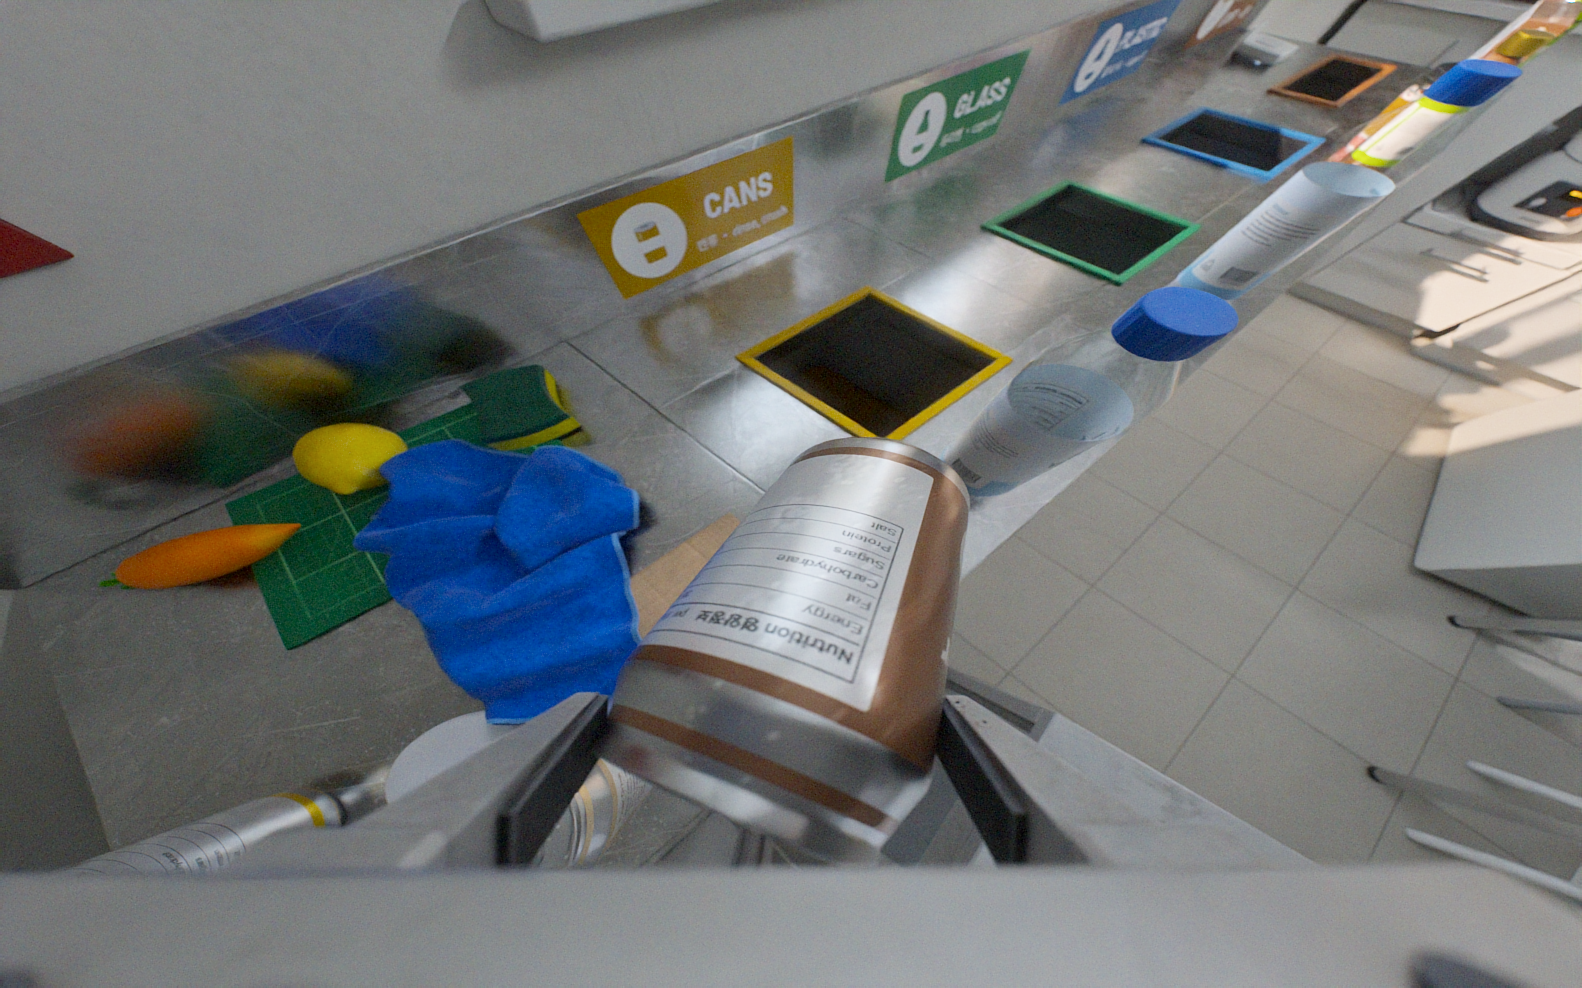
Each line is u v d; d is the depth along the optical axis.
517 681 0.257
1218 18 0.729
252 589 0.299
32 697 0.382
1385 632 1.099
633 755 0.062
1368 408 1.455
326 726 0.259
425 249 0.290
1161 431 1.405
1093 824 0.051
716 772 0.058
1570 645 1.085
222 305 0.258
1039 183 0.562
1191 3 0.639
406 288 0.299
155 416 0.269
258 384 0.289
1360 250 1.500
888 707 0.066
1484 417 1.345
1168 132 0.637
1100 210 0.555
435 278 0.305
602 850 0.152
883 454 0.119
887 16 0.374
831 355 0.768
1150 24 0.614
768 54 0.338
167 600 0.295
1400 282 1.498
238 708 0.263
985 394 0.387
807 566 0.083
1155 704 1.017
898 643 0.075
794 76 0.365
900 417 0.729
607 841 0.154
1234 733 0.989
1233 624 1.107
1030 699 1.021
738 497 0.335
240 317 0.257
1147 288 0.460
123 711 0.262
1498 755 0.969
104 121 0.188
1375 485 1.309
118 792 0.243
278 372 0.291
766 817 0.055
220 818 0.201
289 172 0.233
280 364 0.288
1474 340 1.421
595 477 0.313
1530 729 0.995
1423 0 1.089
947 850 0.262
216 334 0.256
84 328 0.231
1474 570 1.059
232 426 0.299
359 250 0.277
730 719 0.061
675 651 0.072
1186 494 1.292
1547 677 1.049
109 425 0.259
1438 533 1.184
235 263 0.247
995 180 0.565
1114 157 0.596
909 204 0.537
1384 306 1.569
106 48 0.176
